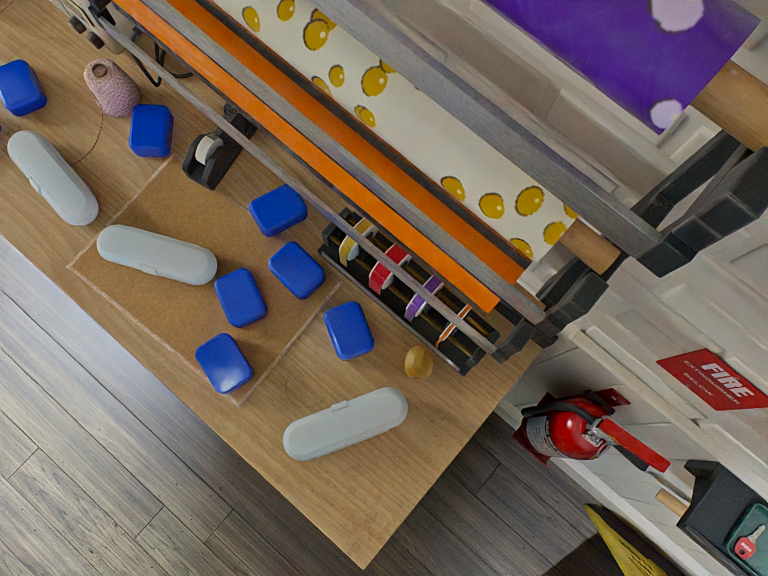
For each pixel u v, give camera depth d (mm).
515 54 559
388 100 507
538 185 485
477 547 1892
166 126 1140
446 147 499
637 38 282
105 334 2009
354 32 377
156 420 1954
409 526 1901
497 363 1090
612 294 795
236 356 1047
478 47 584
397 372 1083
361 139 725
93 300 1100
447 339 1081
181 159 1159
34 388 1968
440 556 1884
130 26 1161
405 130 510
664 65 281
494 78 602
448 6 570
